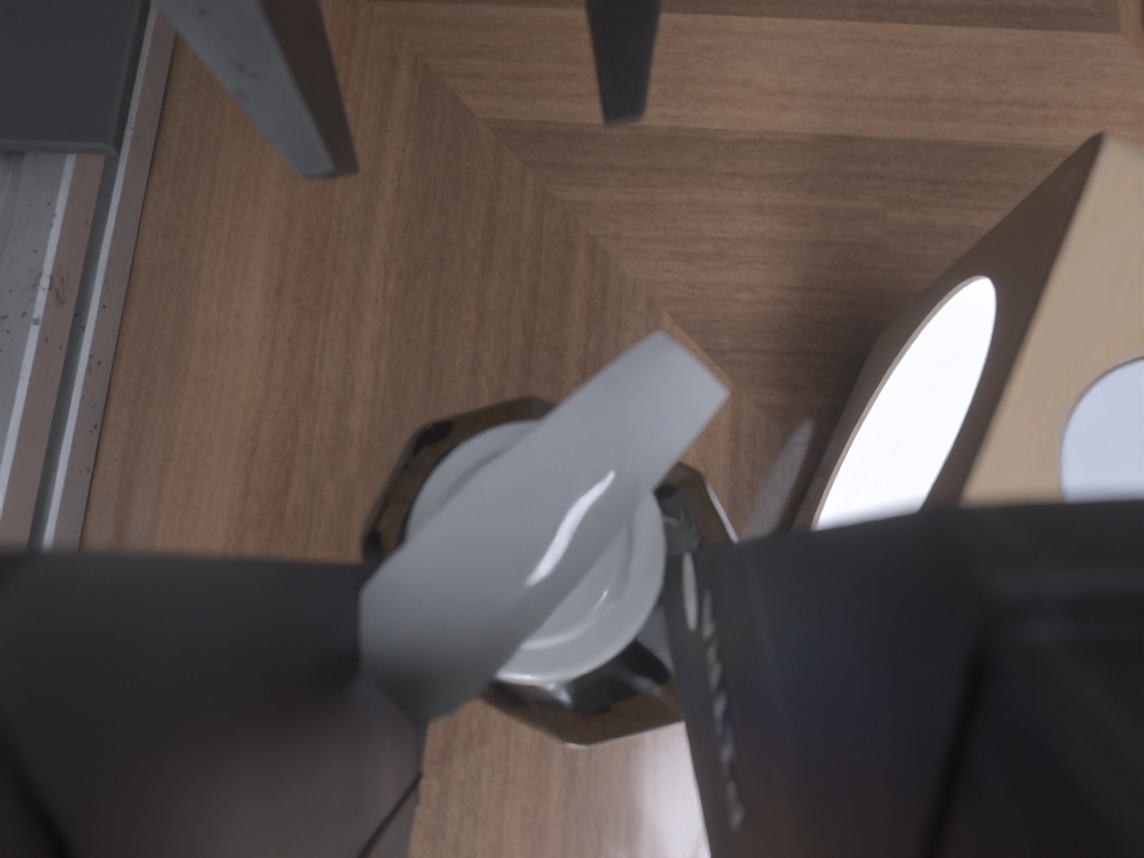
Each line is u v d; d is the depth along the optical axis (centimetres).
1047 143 28.8
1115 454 13.2
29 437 23.7
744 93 29.4
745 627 6.4
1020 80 29.3
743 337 27.5
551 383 27.2
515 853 24.2
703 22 30.0
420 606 7.3
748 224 28.3
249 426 27.1
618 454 7.5
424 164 29.0
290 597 5.6
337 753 6.5
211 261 28.4
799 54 29.7
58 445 25.4
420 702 7.2
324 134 10.2
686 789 24.5
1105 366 13.5
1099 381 13.5
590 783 24.6
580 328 27.6
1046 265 14.3
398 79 29.7
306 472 26.7
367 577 7.7
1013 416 13.4
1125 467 13.2
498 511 7.5
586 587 8.5
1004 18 29.8
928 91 29.3
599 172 28.8
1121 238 14.0
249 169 29.1
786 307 27.6
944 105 29.1
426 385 27.3
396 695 7.3
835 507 23.4
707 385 7.9
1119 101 29.1
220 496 26.6
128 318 28.0
